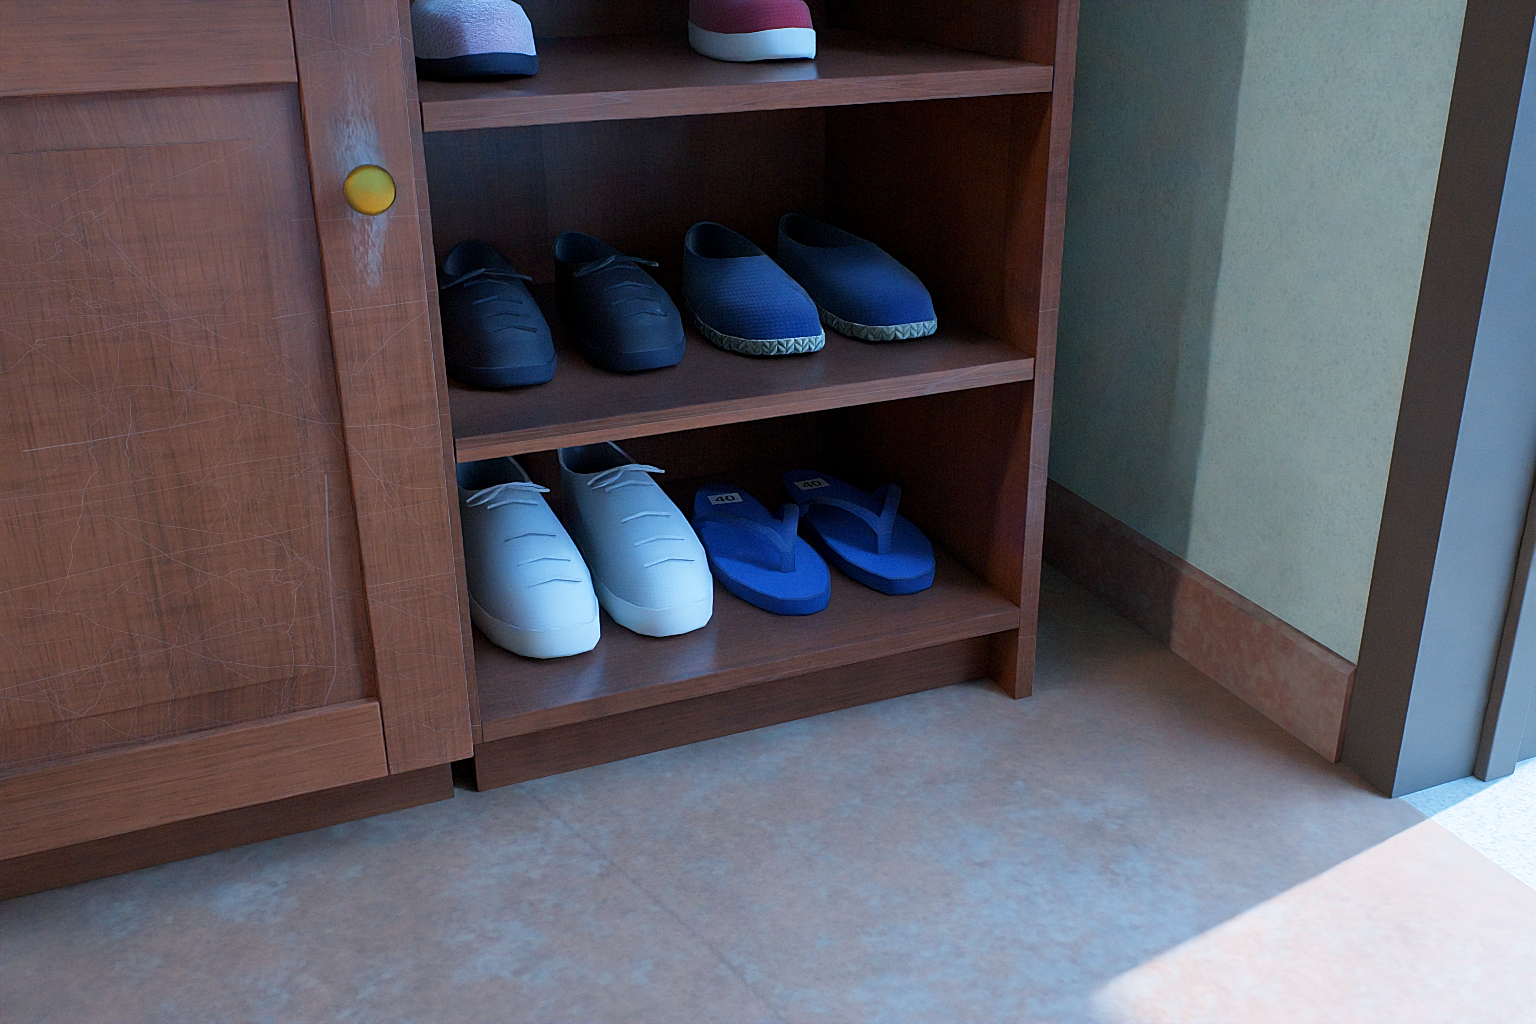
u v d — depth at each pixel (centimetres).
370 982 93.8
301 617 96.3
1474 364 98.5
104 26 79.7
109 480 88.5
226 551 92.8
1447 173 97.7
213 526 92.0
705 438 149.7
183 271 85.9
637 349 109.1
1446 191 98.0
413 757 102.9
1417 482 104.4
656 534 119.8
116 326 85.6
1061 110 107.0
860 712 124.3
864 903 100.8
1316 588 116.5
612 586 119.8
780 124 140.8
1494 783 113.7
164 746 95.6
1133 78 127.5
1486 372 99.2
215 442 90.2
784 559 124.9
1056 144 107.9
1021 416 117.4
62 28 78.9
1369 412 108.3
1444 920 98.6
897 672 125.6
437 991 93.0
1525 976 93.5
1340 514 112.7
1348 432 110.6
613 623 120.6
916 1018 90.5
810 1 137.6
